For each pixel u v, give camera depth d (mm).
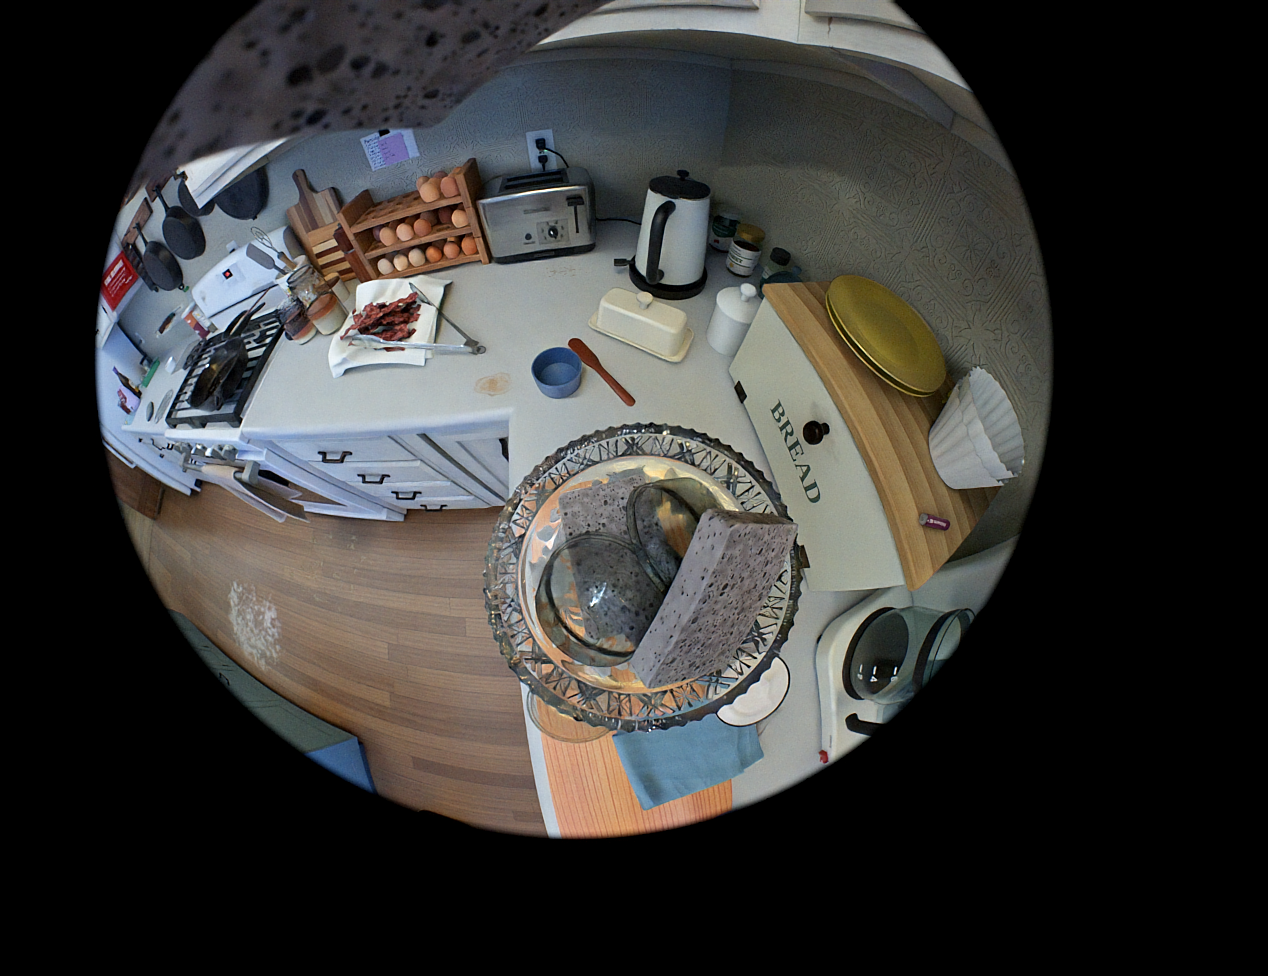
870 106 224
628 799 95
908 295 277
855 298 276
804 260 509
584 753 153
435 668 733
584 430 432
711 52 441
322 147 529
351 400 494
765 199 584
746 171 622
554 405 463
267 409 490
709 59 486
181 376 625
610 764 139
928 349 212
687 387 463
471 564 1034
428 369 529
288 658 591
